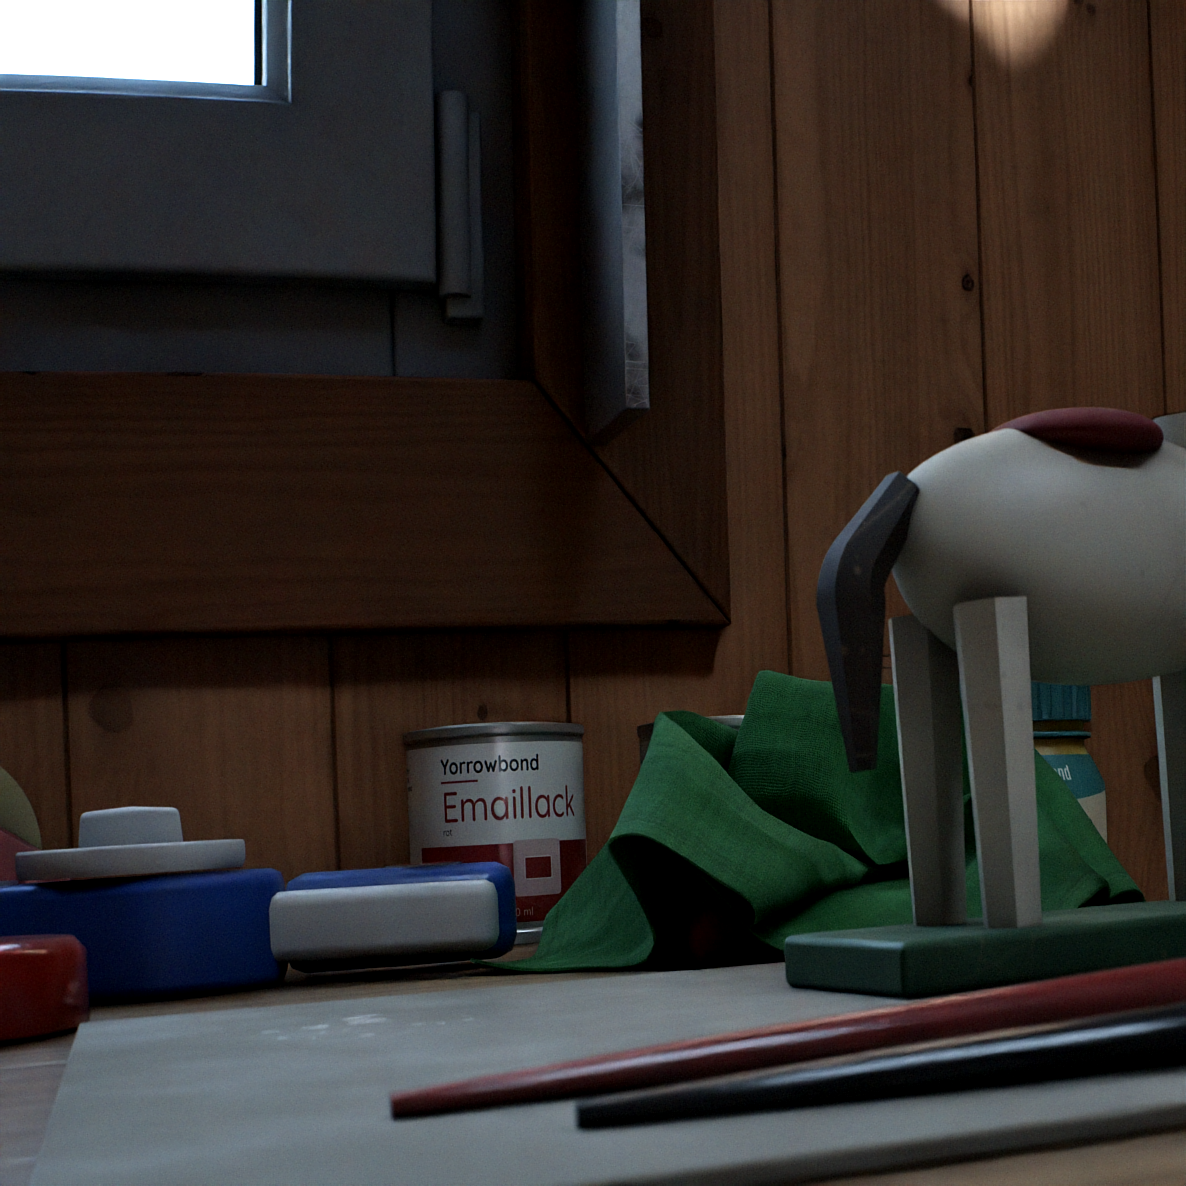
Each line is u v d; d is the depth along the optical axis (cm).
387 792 76.3
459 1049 31.3
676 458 79.6
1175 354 93.1
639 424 78.9
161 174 71.3
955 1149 20.7
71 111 69.6
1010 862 38.3
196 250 72.1
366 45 74.8
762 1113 22.8
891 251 85.9
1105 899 49.1
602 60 73.1
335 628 73.5
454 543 75.5
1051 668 40.8
